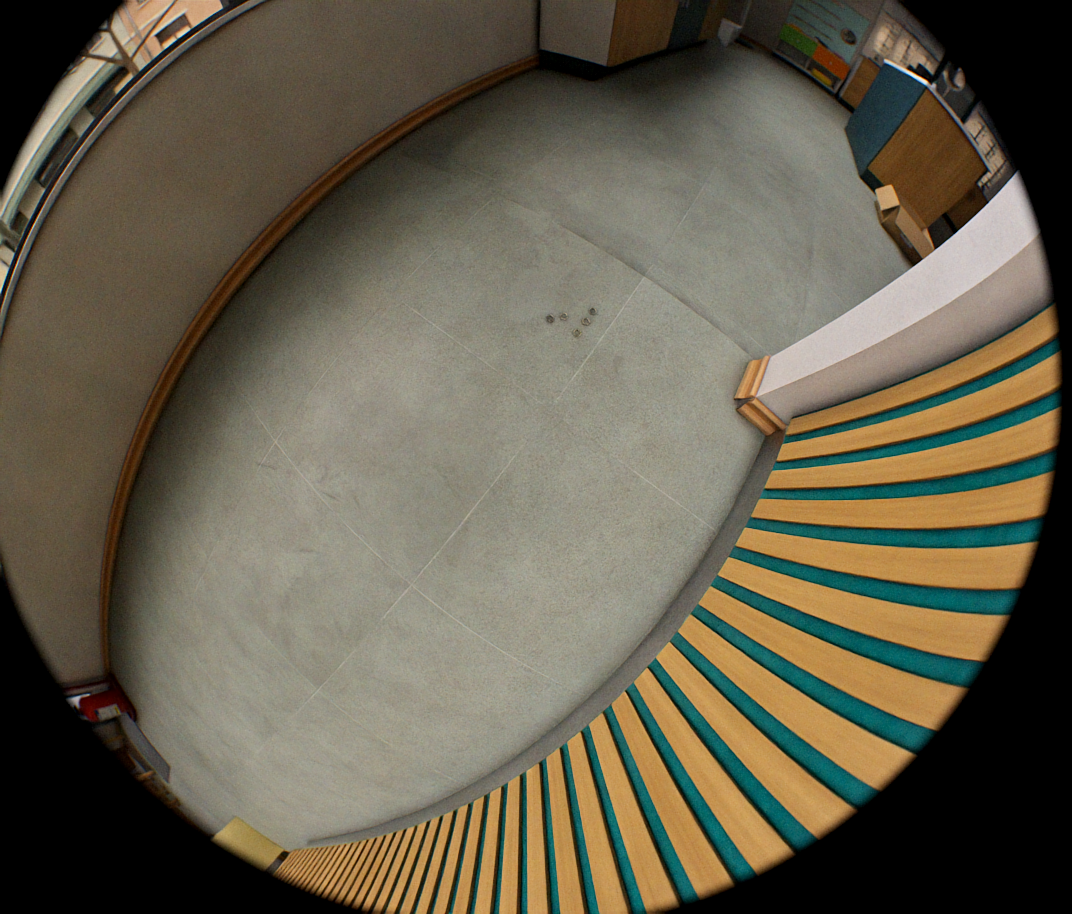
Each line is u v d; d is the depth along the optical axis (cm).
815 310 60.9
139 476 51.7
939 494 10.1
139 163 22.8
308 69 41.3
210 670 37.2
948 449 10.6
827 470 29.1
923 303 15.0
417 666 43.2
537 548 49.5
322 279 64.9
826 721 7.0
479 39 67.6
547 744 35.0
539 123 79.3
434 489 52.5
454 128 79.5
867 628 10.6
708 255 64.6
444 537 50.2
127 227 28.3
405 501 51.9
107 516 40.8
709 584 40.7
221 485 52.2
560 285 62.4
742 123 86.0
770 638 20.8
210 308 61.0
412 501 51.9
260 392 57.9
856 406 28.6
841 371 30.1
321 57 41.0
